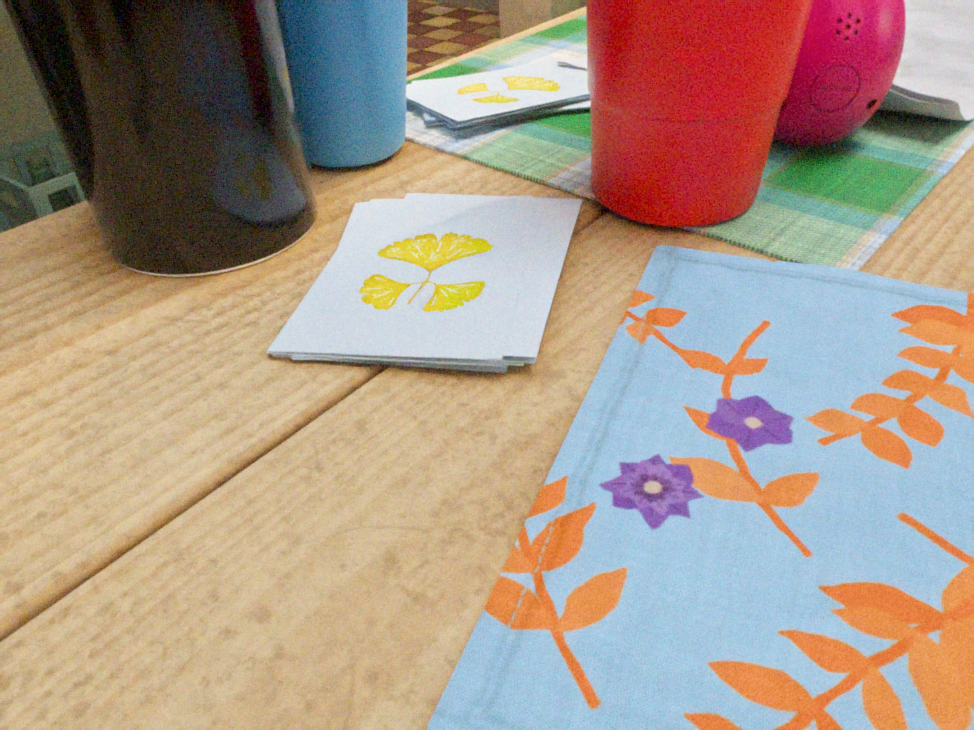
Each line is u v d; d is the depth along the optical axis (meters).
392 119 0.322
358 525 0.171
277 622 0.152
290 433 0.200
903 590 0.152
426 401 0.205
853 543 0.161
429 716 0.136
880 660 0.140
